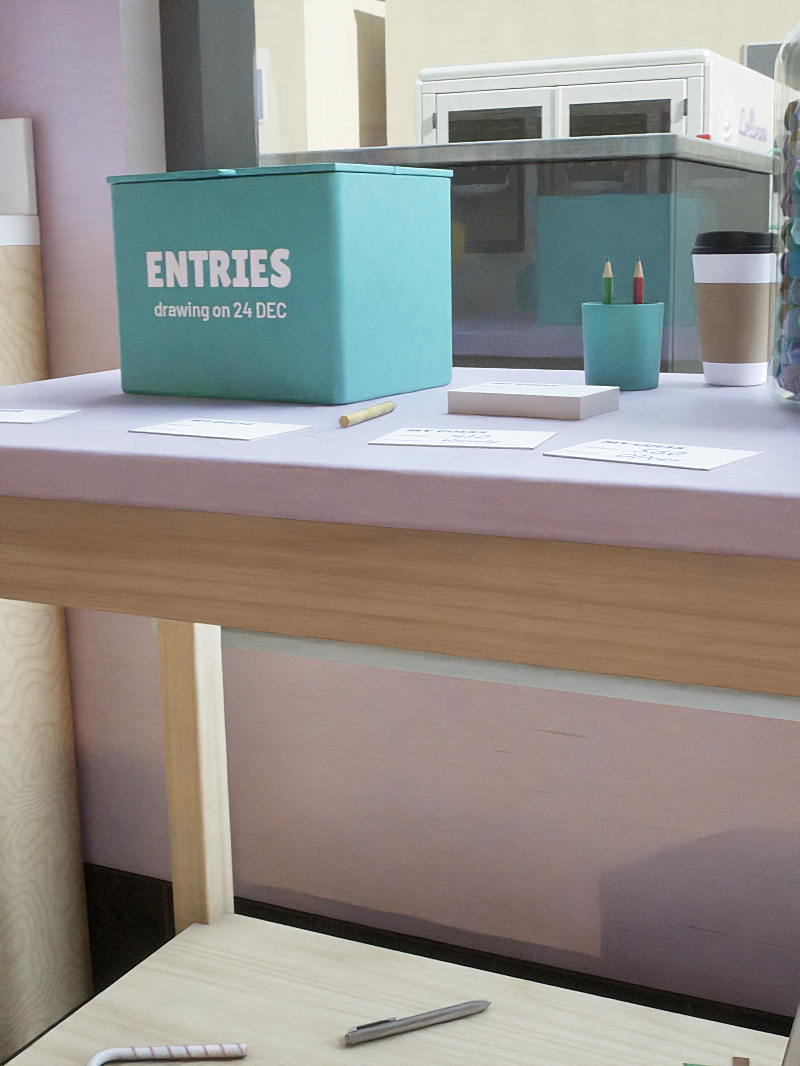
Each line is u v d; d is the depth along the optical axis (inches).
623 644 26.23
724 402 35.61
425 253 38.94
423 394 38.62
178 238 38.07
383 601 28.37
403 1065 43.79
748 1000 50.77
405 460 27.15
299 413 34.89
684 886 51.04
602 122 301.92
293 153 66.46
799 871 48.96
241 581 29.83
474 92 313.61
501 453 27.81
